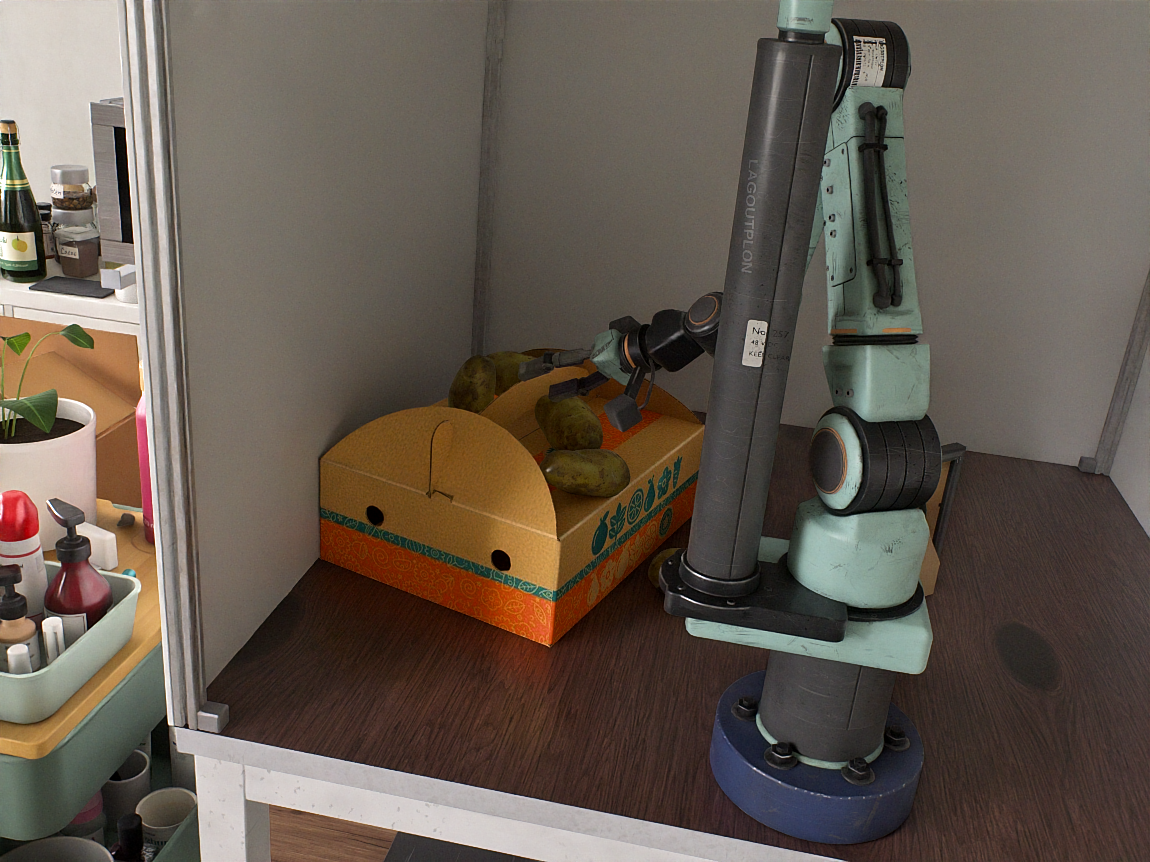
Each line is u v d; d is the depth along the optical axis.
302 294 1.036
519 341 1.704
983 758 0.959
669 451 1.228
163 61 0.717
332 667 1.003
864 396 0.774
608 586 1.156
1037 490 1.516
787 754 0.854
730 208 1.569
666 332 1.000
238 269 0.901
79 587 1.059
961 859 0.842
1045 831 0.879
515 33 1.538
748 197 0.703
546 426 1.195
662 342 0.997
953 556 1.310
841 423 0.786
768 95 0.676
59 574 1.062
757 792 0.853
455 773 0.884
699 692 1.014
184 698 0.902
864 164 0.779
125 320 2.196
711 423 0.768
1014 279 1.531
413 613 1.097
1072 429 1.592
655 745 0.938
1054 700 1.050
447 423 1.070
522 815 0.873
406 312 1.357
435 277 1.457
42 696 0.979
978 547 1.338
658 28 1.500
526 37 1.537
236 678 0.976
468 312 1.654
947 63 1.448
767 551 0.886
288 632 1.048
